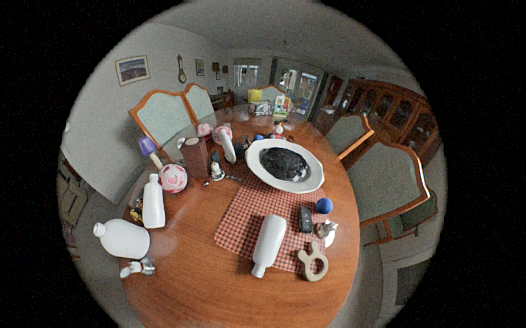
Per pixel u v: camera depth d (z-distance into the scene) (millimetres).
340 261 169
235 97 3441
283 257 184
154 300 83
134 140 921
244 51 1899
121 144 728
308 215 232
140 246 131
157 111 391
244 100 3505
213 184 290
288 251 192
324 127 2247
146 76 592
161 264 141
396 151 202
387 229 513
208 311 102
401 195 169
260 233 199
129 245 104
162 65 699
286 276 159
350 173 469
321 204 230
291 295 132
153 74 677
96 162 412
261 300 127
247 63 2266
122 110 554
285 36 877
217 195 269
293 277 157
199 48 1045
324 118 2374
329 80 2079
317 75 2173
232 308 113
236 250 188
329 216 251
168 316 69
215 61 1771
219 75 2284
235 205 254
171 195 252
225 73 2543
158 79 814
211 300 118
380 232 810
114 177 714
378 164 298
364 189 361
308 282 147
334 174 374
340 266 161
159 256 150
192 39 723
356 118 467
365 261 634
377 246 716
